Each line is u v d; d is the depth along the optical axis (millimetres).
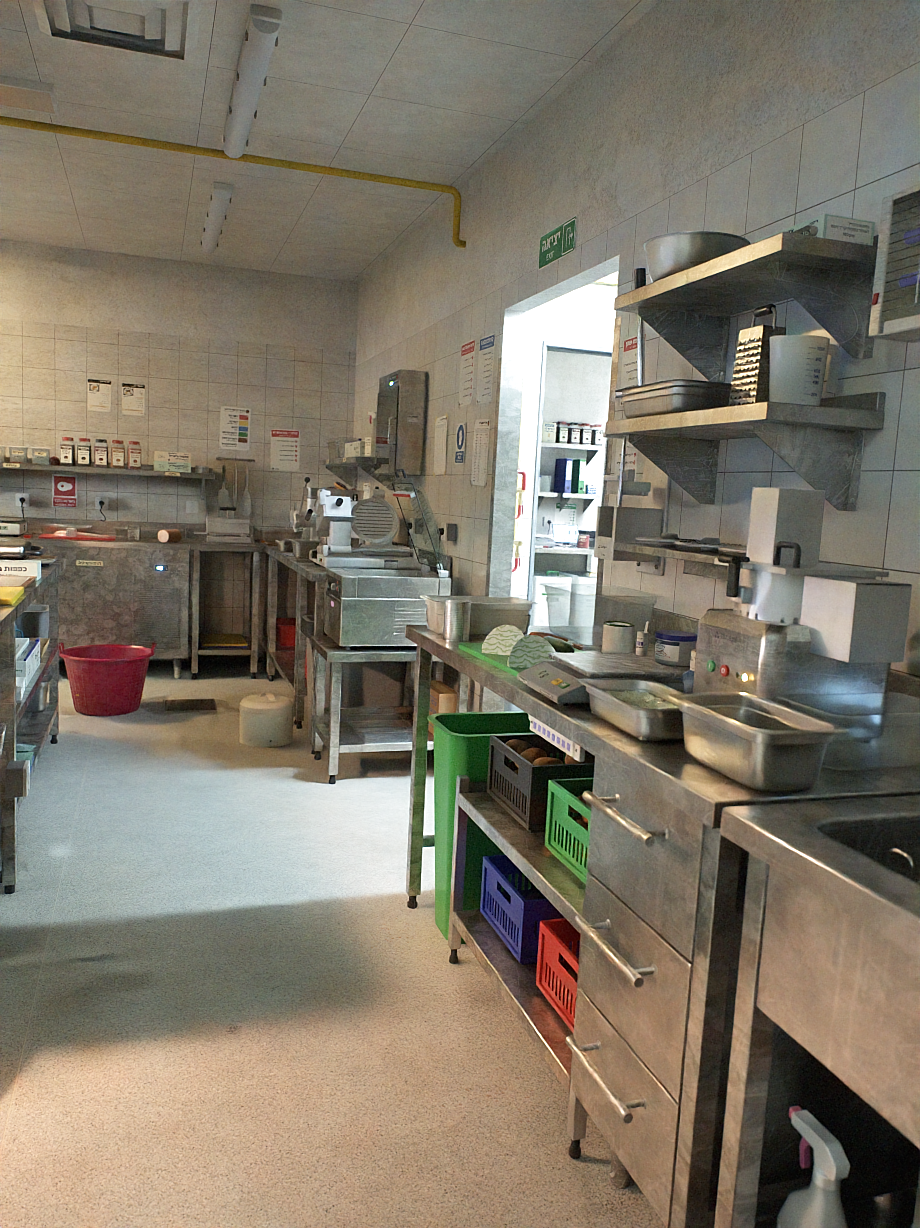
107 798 3887
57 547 5894
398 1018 2376
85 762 4358
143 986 2465
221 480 6813
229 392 6747
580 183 3349
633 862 1620
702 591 2588
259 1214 1716
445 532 4640
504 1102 2068
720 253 2255
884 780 1479
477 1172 1850
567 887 1997
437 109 3728
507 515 4184
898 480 1914
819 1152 1275
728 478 2476
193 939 2731
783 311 2267
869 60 2002
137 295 6479
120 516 6639
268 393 6830
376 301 6370
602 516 2827
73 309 6371
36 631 4622
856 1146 1600
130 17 3033
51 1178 1778
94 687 5137
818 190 2152
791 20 2248
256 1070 2136
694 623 2579
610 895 1699
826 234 1920
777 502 1725
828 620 1585
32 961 2562
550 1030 2069
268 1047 2226
